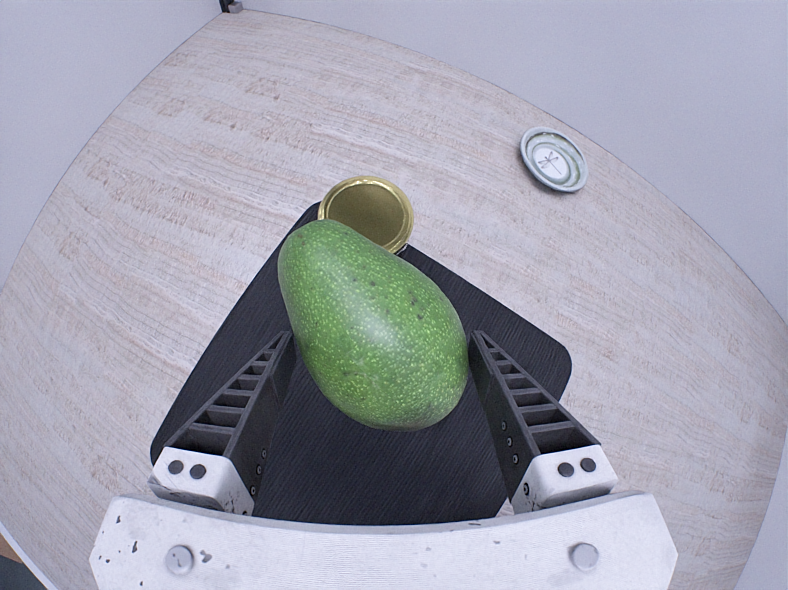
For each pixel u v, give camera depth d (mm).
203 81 359
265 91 360
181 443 74
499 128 379
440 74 394
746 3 110
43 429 228
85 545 201
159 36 329
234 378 101
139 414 256
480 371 121
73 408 243
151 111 340
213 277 298
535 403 99
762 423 325
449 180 350
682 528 274
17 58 144
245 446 81
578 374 312
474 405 291
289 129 347
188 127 338
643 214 377
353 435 274
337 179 336
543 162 363
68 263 280
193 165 325
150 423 256
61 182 302
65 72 222
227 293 296
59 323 262
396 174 345
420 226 332
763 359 355
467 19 321
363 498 261
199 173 323
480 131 374
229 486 67
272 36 391
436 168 352
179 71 362
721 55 177
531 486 72
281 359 117
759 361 352
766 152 218
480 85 397
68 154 297
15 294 258
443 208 340
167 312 284
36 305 261
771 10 93
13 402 225
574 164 365
